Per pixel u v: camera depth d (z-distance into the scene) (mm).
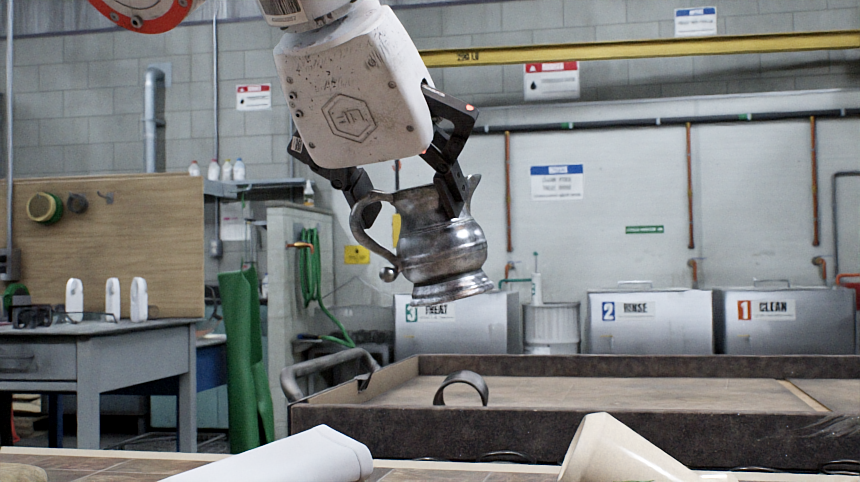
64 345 2564
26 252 3335
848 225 5603
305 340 5389
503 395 1776
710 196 5774
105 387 2622
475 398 1740
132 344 2775
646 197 5853
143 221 3245
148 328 2872
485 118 6082
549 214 5975
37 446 5722
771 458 1204
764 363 1996
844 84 5639
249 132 6423
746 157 5738
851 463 1171
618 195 5889
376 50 610
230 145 6449
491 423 1286
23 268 3335
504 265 6023
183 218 3214
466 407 1301
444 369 2151
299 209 5617
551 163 5984
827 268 5619
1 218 3361
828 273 5616
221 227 6440
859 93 5616
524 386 1910
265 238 6372
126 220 3258
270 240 5347
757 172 5721
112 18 504
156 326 2865
